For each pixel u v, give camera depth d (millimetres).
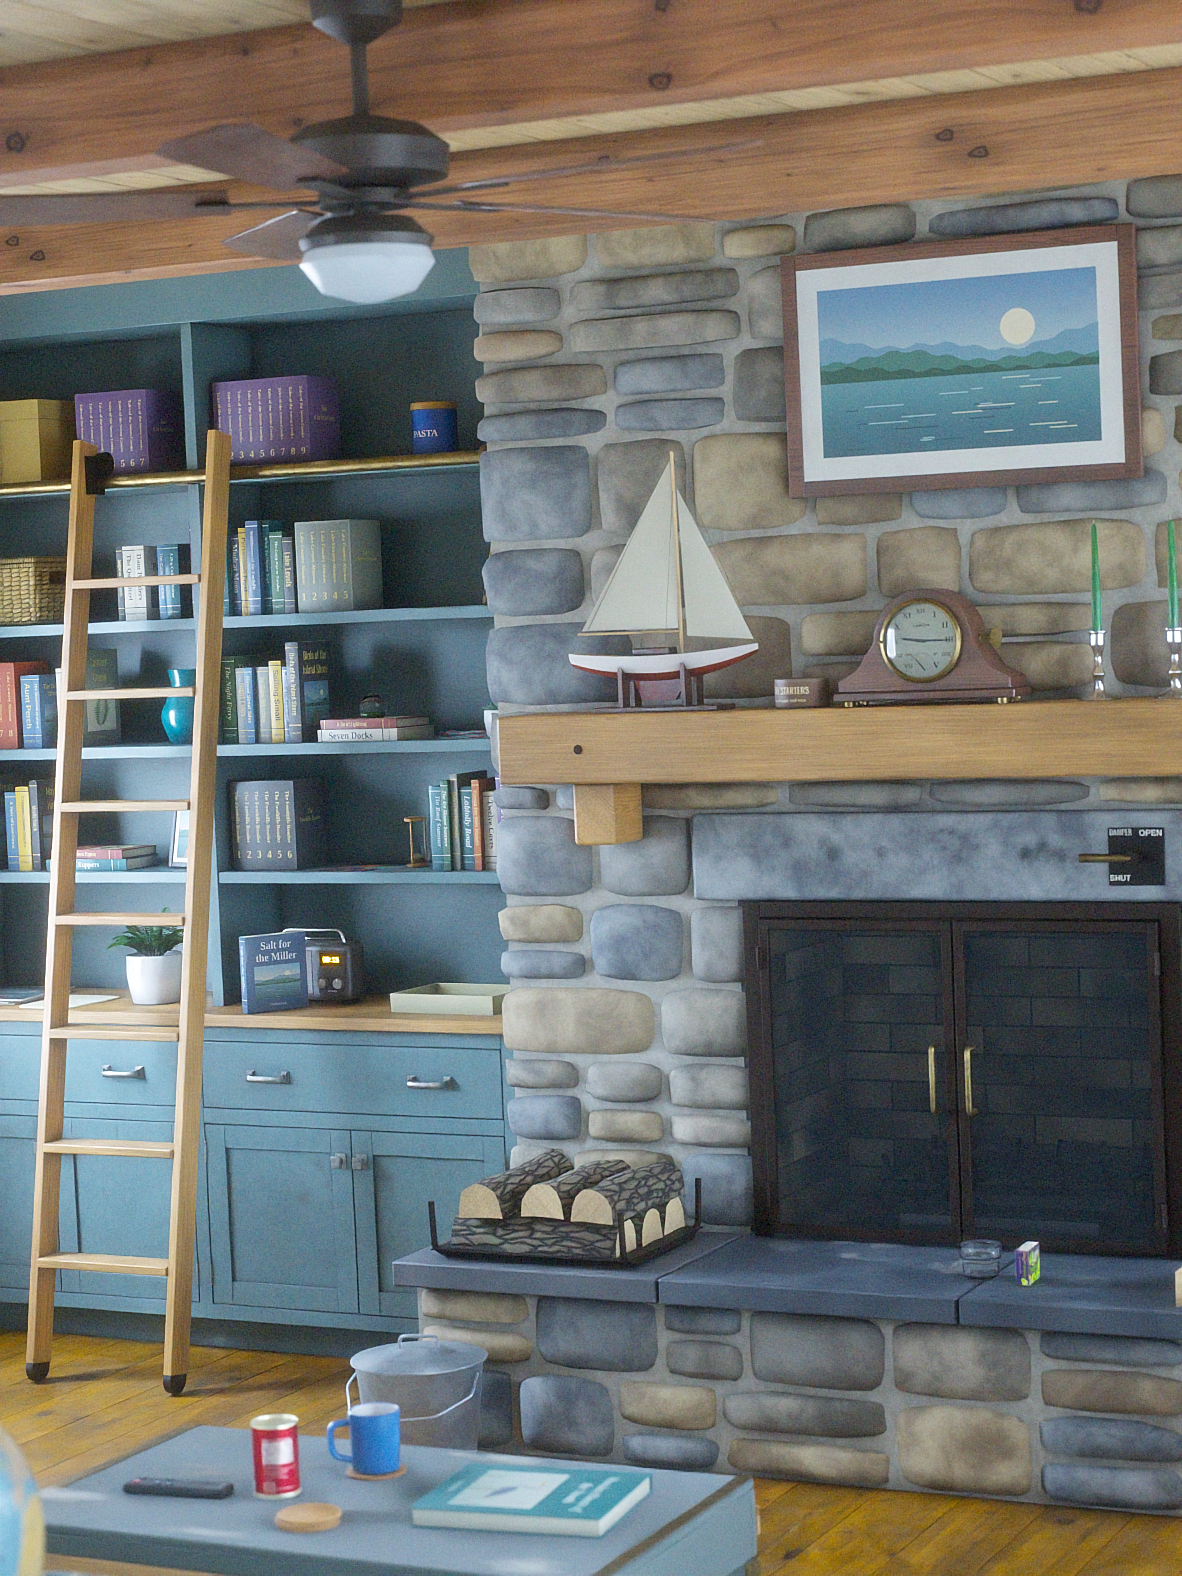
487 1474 4674
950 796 6511
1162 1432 5947
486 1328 6624
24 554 8220
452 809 7411
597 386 6820
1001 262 6350
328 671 7691
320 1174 7470
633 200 5891
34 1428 6989
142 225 6394
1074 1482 6022
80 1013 7721
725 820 6735
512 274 6890
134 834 8125
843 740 6375
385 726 7472
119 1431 6933
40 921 8281
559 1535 4442
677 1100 6850
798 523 6644
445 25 4586
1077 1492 6020
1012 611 6416
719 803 6755
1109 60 5322
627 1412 6468
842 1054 7154
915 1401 6191
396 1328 7395
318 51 4686
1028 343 6338
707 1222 6854
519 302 6890
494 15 4548
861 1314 6166
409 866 7558
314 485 7803
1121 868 6337
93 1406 7167
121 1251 7751
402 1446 4965
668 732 6552
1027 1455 6086
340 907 7857
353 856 7829
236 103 4757
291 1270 7527
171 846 7862
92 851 7890
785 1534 5955
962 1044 6492
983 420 6394
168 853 8081
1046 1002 6944
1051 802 6423
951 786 6507
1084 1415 6034
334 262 4440
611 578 6706
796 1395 6302
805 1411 6276
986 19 4213
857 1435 6242
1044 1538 5859
